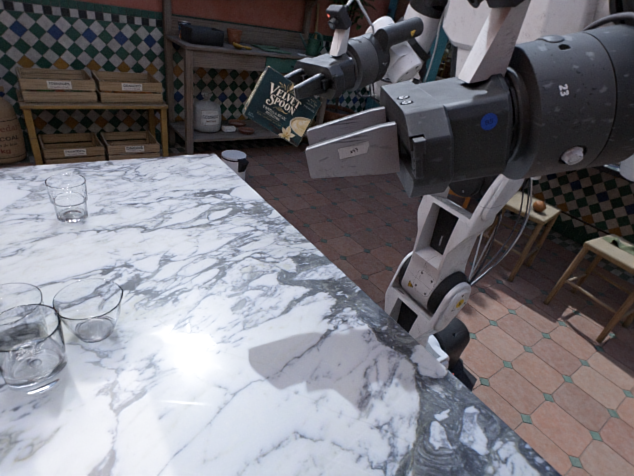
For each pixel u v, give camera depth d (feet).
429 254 3.353
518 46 0.757
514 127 0.773
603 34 0.724
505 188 2.724
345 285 2.670
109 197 3.126
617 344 6.566
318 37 11.769
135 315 2.117
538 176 0.910
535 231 7.105
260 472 1.536
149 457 1.512
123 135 9.750
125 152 9.084
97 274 2.340
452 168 0.710
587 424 5.023
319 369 2.020
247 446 1.615
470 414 1.941
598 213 9.336
